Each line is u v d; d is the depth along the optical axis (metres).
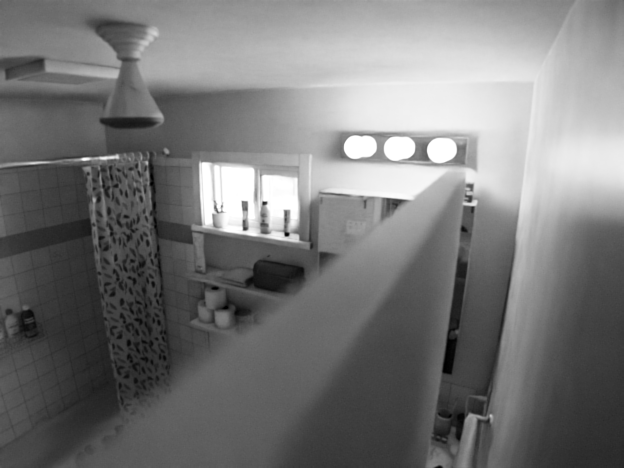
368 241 0.211
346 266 0.171
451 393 1.601
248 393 0.086
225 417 0.078
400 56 0.949
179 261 2.207
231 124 1.834
